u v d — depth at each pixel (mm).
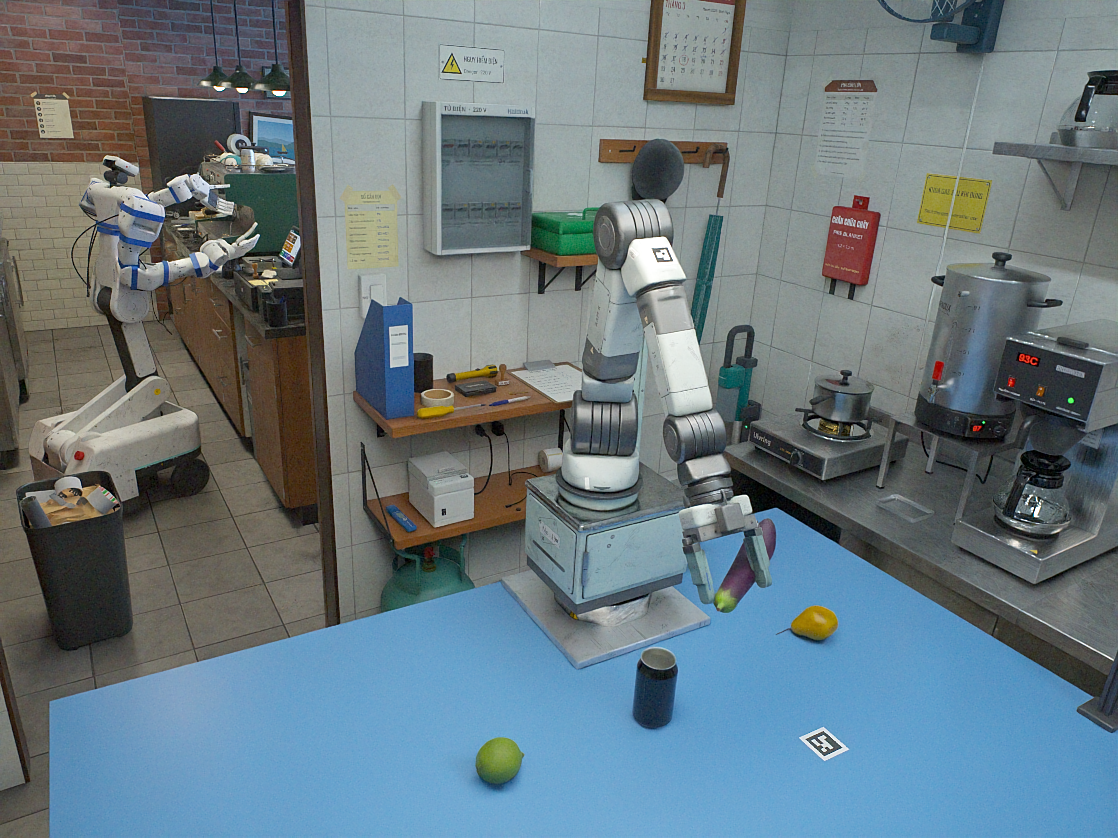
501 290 2516
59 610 2692
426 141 2201
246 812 1115
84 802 1116
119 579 2771
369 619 1538
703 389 1161
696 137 2713
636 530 1459
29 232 5974
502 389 2439
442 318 2442
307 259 2244
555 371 2613
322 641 1470
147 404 3703
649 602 1590
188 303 5279
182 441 3716
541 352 2673
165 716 1276
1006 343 1780
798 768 1242
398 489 2560
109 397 3707
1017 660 1520
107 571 2730
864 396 2324
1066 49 2047
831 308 2799
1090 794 1221
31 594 3062
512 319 2572
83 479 2933
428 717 1304
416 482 2428
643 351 1579
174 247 5457
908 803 1188
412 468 2438
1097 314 2079
